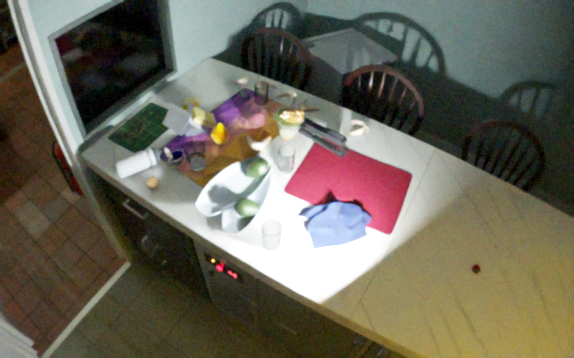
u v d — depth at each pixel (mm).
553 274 1208
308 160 1545
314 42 2341
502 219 1385
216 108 1742
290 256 1254
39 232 2268
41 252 2166
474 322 1096
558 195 2537
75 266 2131
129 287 2081
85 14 1215
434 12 2272
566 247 1292
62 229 2304
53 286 2018
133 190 1404
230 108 1745
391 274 1219
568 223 1377
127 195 1568
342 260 1251
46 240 2232
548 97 2144
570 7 1667
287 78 3064
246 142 1598
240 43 2257
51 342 1774
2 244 2163
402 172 1526
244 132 1639
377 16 2532
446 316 1115
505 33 2068
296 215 1366
